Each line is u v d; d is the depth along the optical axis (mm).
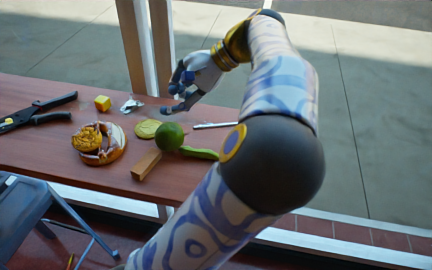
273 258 1555
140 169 636
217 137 753
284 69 293
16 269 1467
